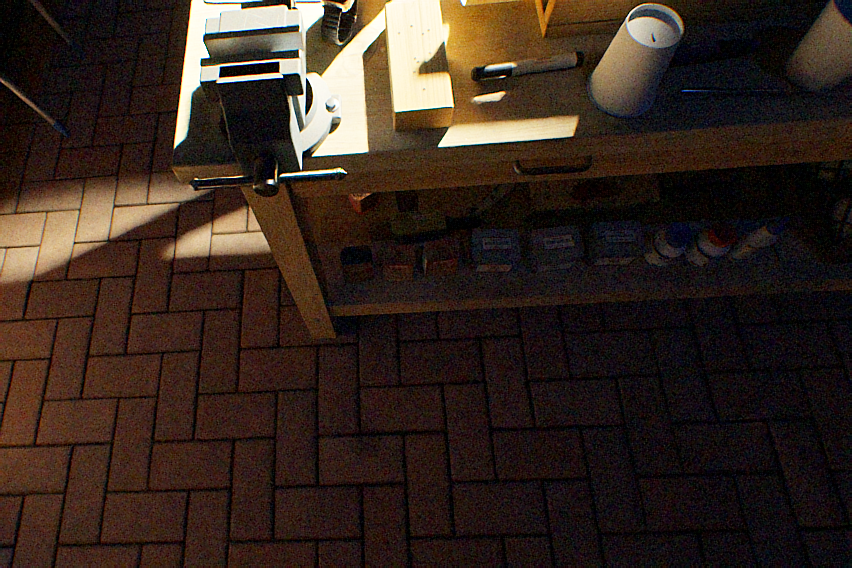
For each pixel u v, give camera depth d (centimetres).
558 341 139.5
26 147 179.8
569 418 132.2
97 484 136.5
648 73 55.0
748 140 60.9
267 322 148.8
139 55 190.6
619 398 133.4
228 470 135.0
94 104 184.0
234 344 147.2
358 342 144.7
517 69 62.3
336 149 62.0
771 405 129.1
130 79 186.7
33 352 151.8
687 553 119.4
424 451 132.4
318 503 130.1
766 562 117.5
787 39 62.0
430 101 59.0
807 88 58.8
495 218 130.1
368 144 61.9
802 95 59.1
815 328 134.9
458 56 65.5
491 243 118.1
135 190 169.1
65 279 160.1
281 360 144.3
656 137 60.0
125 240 163.2
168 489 135.0
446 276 125.6
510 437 131.8
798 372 131.7
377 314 146.7
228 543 129.0
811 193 121.0
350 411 137.7
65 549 131.5
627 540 121.4
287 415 138.7
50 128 181.8
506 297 122.7
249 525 129.7
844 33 52.4
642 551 120.3
